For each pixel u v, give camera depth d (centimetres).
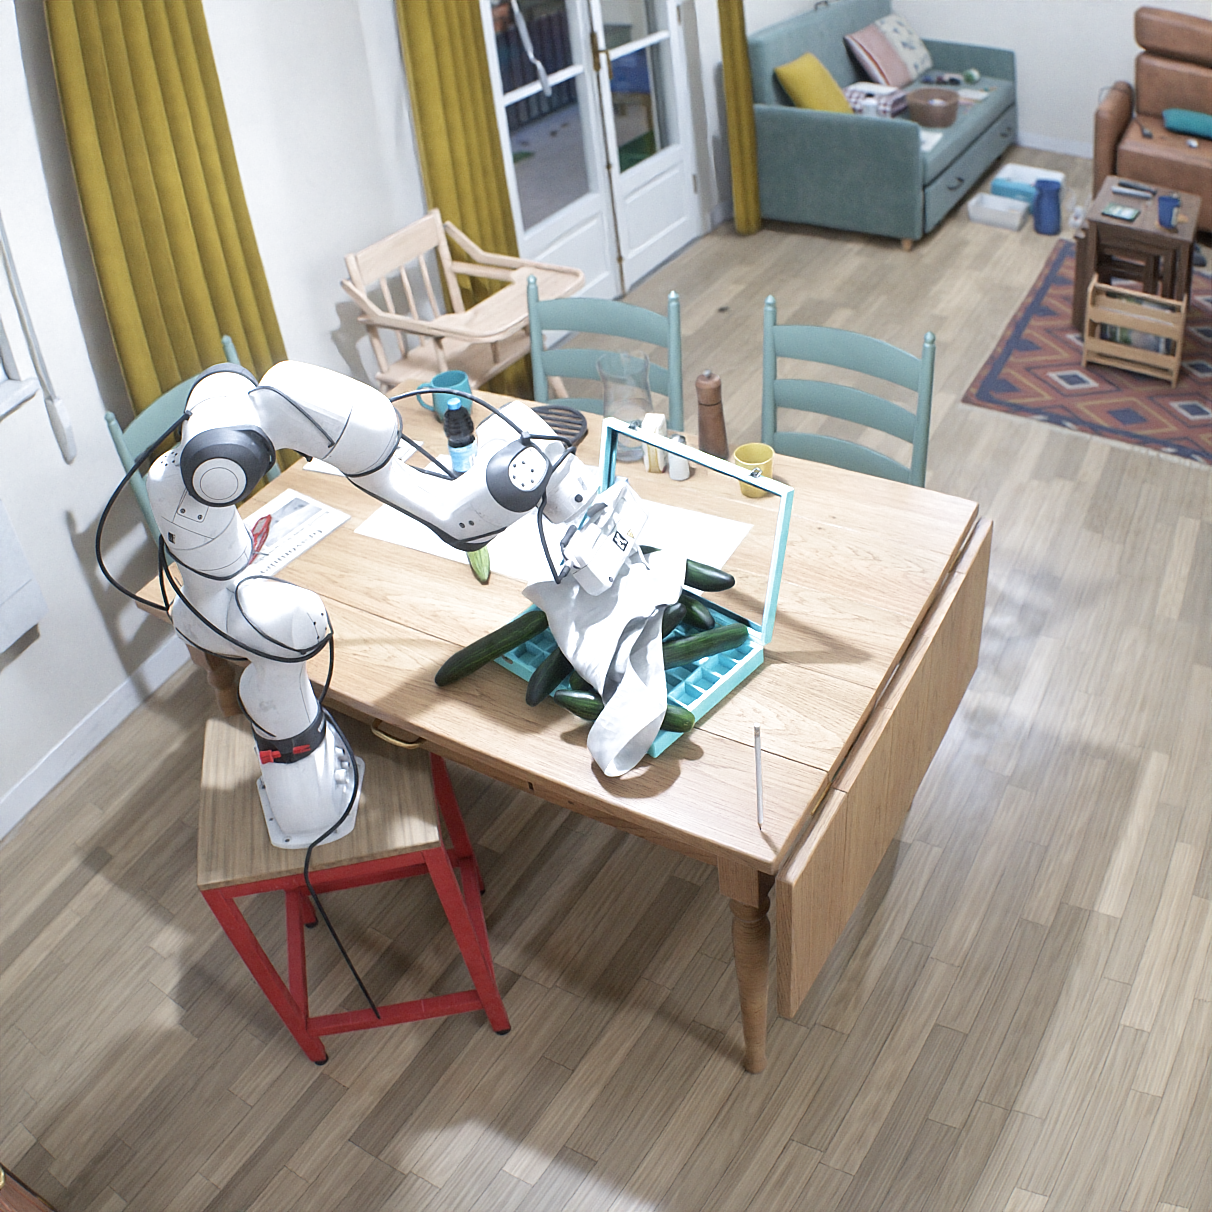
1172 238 349.8
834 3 522.0
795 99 464.5
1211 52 452.3
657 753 155.9
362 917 229.3
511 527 202.1
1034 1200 162.7
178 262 247.6
